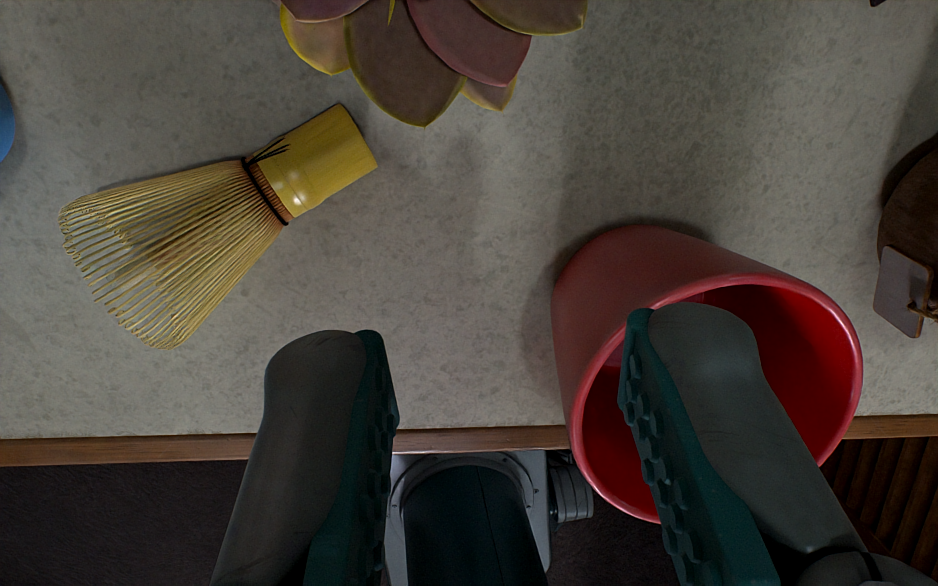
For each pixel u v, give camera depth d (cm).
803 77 27.8
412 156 27.2
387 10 17.0
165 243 24.2
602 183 28.8
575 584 170.6
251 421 31.8
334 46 17.9
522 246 29.6
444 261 29.4
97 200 24.8
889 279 29.2
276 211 24.0
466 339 31.3
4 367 29.0
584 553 166.0
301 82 25.4
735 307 29.0
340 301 29.7
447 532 77.7
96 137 25.3
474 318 30.9
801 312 23.8
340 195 27.6
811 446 24.8
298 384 6.8
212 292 23.9
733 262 21.6
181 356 29.9
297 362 7.1
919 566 79.8
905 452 79.9
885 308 29.8
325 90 25.7
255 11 24.1
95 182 26.1
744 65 27.3
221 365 30.3
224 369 30.4
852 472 91.4
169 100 25.1
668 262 22.7
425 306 30.3
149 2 23.6
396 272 29.4
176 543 148.4
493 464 88.9
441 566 73.9
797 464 5.8
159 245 22.1
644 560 169.9
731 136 28.5
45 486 137.4
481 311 30.8
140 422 31.1
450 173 27.7
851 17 26.9
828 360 23.9
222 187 24.0
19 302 27.8
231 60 24.8
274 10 24.2
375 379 7.2
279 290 29.1
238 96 25.3
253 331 29.8
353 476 6.1
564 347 24.8
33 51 23.8
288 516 5.7
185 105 25.2
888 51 27.8
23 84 24.2
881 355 35.0
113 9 23.5
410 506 87.0
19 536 142.2
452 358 31.7
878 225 31.4
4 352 28.7
